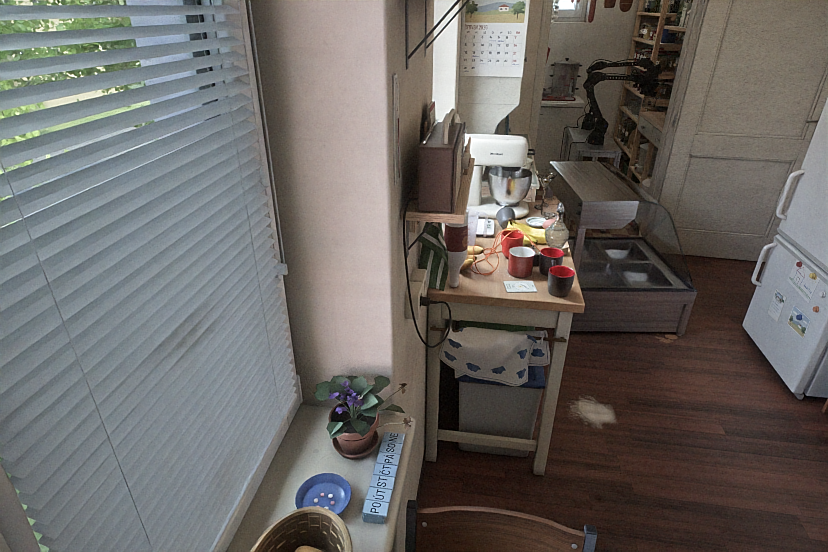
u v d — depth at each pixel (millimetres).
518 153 2214
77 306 470
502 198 2297
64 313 458
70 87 454
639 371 2661
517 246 1853
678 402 2454
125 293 531
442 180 1025
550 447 2203
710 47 3238
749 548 1795
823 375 2372
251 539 932
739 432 2282
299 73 872
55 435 460
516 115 3705
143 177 553
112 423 529
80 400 496
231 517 807
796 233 2504
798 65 3192
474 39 2352
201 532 723
